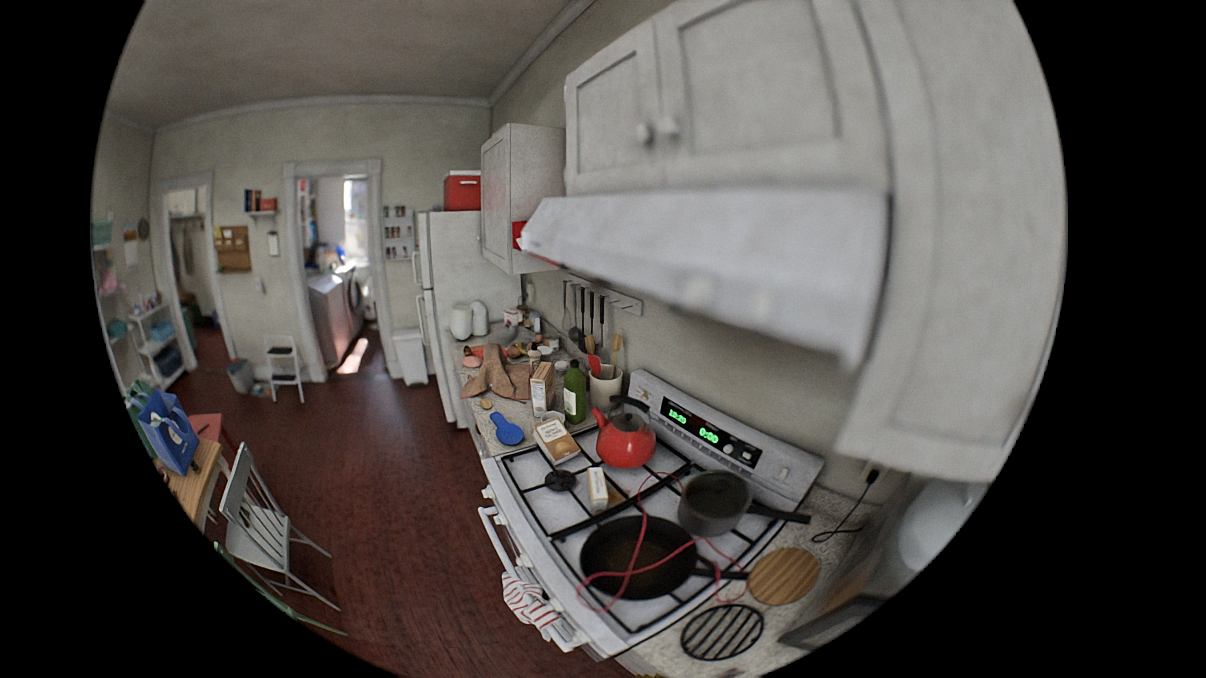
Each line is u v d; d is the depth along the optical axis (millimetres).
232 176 1518
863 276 168
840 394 442
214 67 749
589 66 737
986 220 96
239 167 1563
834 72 253
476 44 1721
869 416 200
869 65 207
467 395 1117
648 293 404
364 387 2179
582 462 783
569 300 1579
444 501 1155
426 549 756
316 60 1377
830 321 184
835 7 221
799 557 235
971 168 112
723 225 319
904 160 192
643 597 254
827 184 287
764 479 504
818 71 277
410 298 2589
